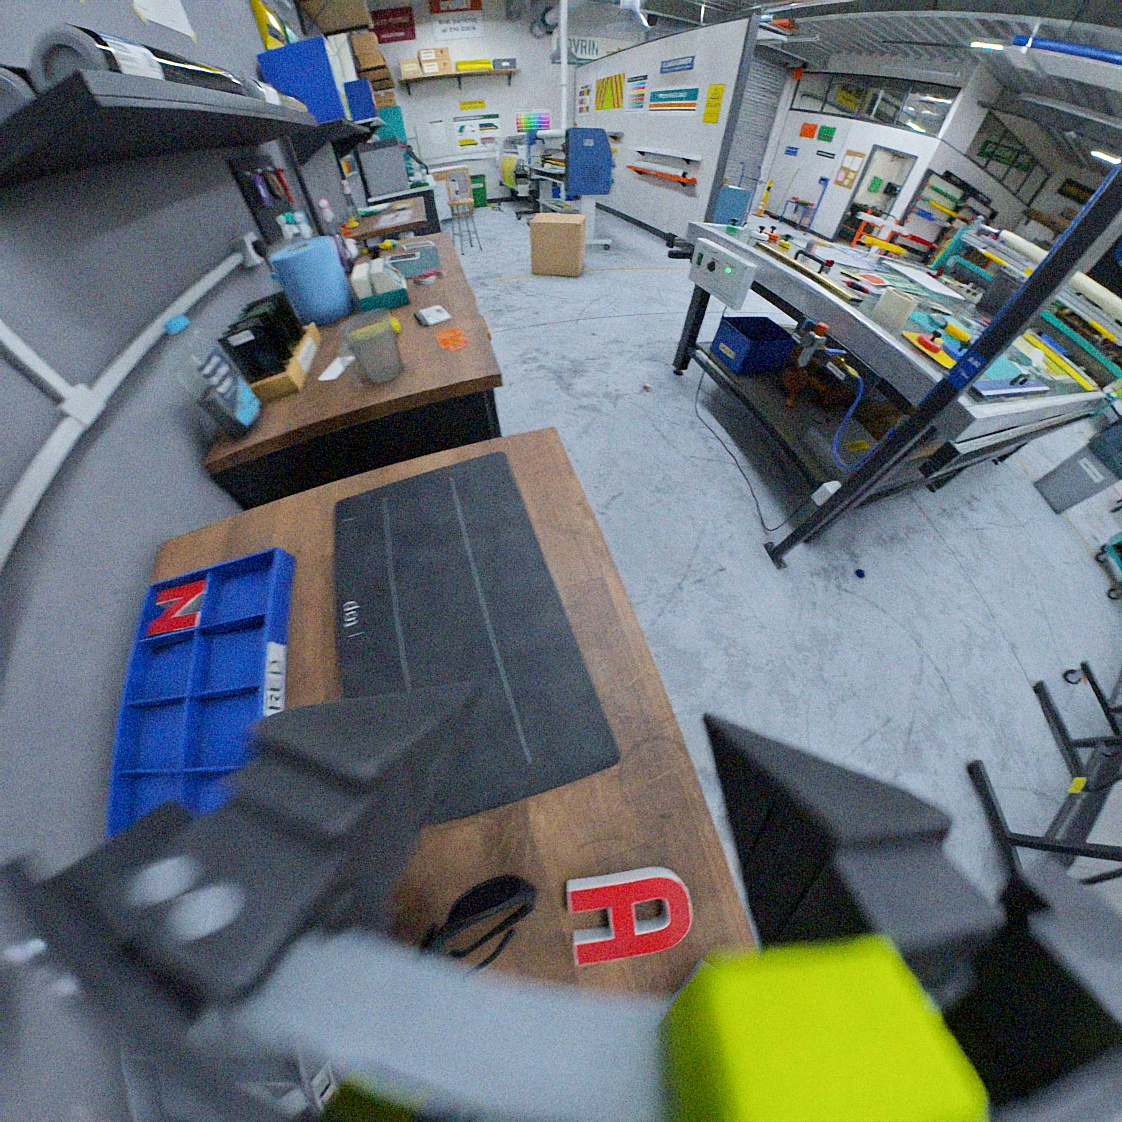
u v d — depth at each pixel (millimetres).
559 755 270
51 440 226
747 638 1189
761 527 1434
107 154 203
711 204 2868
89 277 257
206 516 515
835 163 4119
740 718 1048
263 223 726
